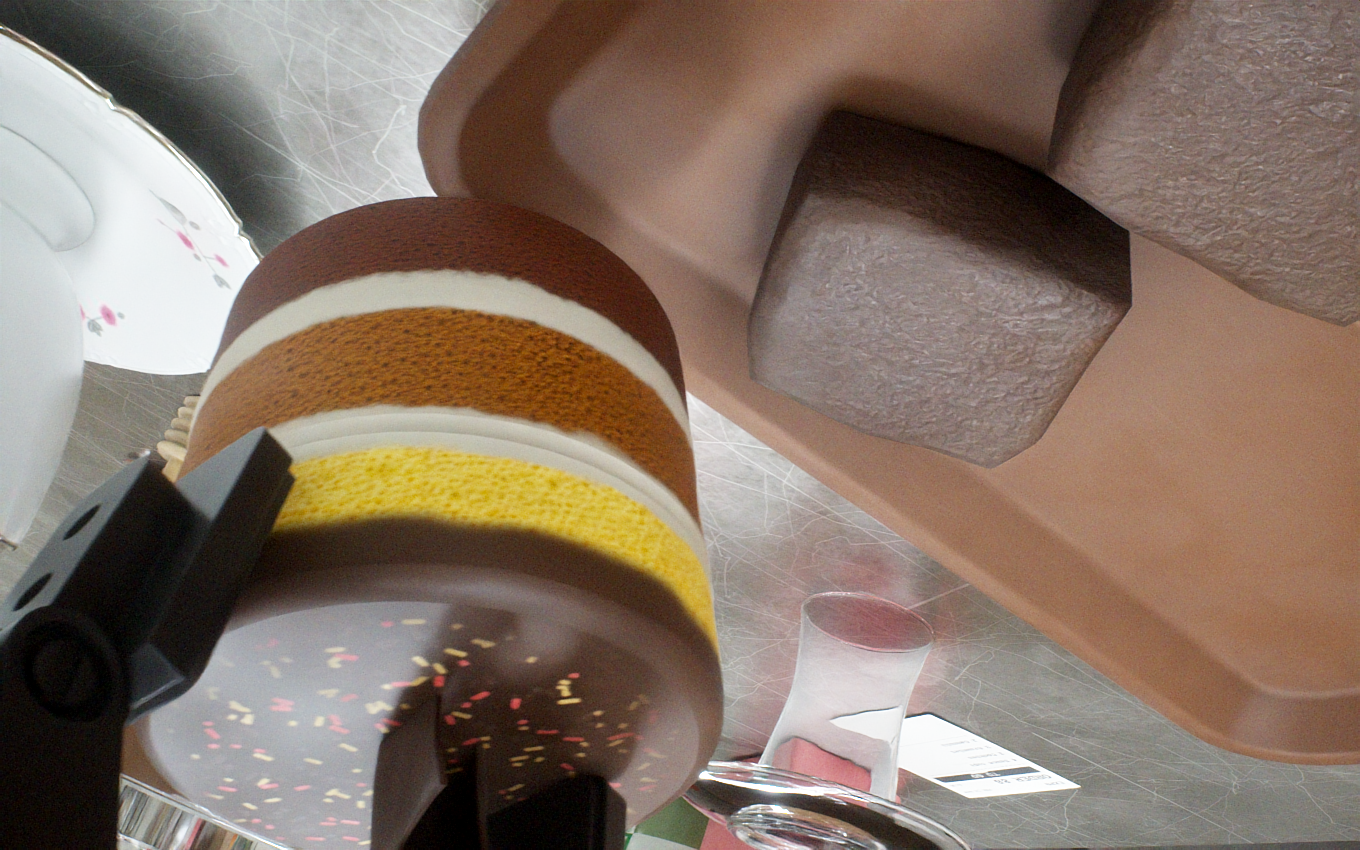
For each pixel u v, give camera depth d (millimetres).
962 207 196
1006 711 453
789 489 351
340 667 136
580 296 171
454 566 128
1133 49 149
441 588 127
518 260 168
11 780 79
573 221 253
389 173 278
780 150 226
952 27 188
